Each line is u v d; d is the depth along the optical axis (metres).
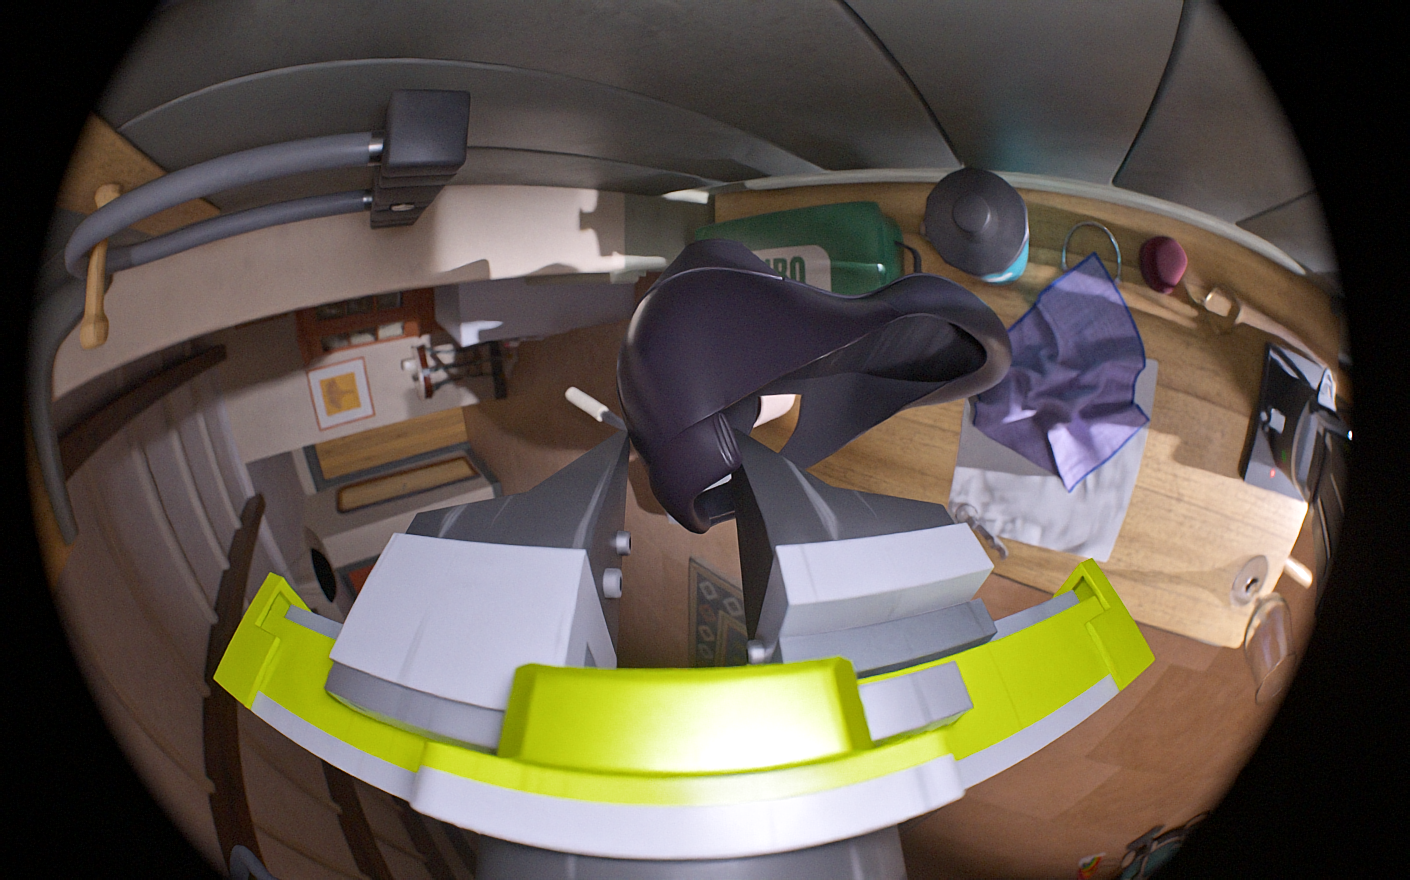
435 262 0.347
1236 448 0.130
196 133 0.055
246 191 0.152
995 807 0.907
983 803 0.964
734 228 0.454
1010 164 0.205
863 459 0.490
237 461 1.956
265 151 0.075
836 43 0.118
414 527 0.065
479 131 0.209
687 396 0.100
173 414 0.999
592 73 0.155
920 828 1.234
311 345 2.114
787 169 0.345
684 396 0.100
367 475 4.567
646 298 0.134
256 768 0.537
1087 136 0.115
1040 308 0.284
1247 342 0.108
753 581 0.079
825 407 0.192
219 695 0.568
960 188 0.196
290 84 0.076
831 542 0.062
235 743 0.456
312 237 0.249
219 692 0.582
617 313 1.998
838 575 0.056
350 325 2.257
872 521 0.068
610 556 0.082
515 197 0.387
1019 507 0.347
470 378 3.510
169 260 0.131
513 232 0.397
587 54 0.135
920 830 1.232
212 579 1.082
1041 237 0.280
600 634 0.066
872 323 0.142
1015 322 0.322
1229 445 0.138
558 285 1.718
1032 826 0.703
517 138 0.236
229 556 1.389
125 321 0.097
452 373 3.372
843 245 0.365
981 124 0.160
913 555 0.058
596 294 1.877
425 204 0.178
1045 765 0.768
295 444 2.388
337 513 3.681
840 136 0.237
